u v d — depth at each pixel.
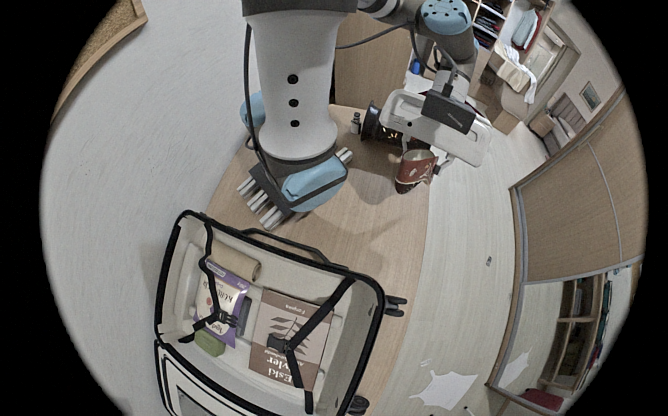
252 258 0.330
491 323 0.813
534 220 0.881
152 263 0.220
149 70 0.104
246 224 0.390
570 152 0.466
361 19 0.666
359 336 0.274
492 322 0.815
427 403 0.580
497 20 0.672
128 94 0.086
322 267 0.260
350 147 0.480
